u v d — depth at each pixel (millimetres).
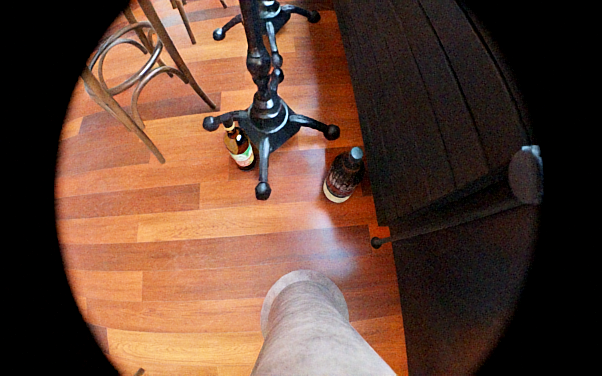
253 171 864
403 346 695
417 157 443
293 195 839
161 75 1001
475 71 266
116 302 714
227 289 742
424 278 585
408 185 488
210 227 801
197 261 766
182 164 869
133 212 811
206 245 782
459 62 294
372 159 694
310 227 806
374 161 679
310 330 248
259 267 764
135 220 802
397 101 503
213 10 1138
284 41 1062
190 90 972
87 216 801
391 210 584
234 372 667
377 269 767
